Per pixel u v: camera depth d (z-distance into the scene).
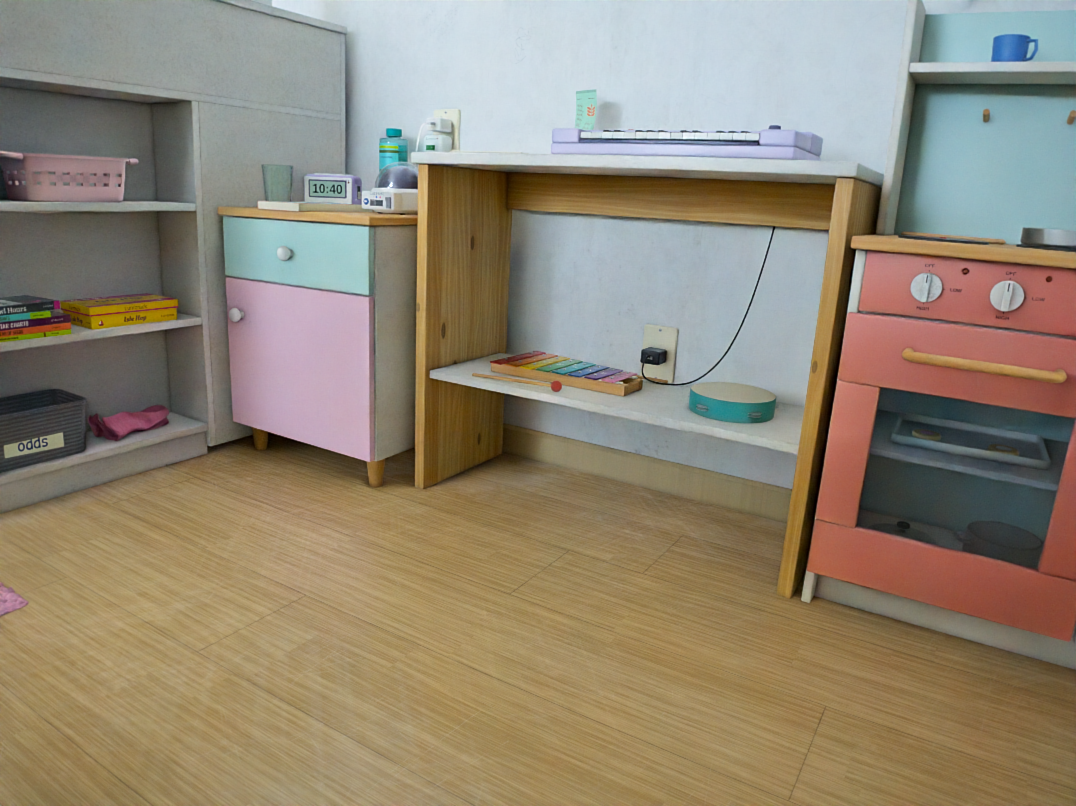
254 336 1.639
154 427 1.647
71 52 1.306
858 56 1.287
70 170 1.356
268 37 1.650
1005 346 0.971
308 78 1.765
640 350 1.620
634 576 1.266
